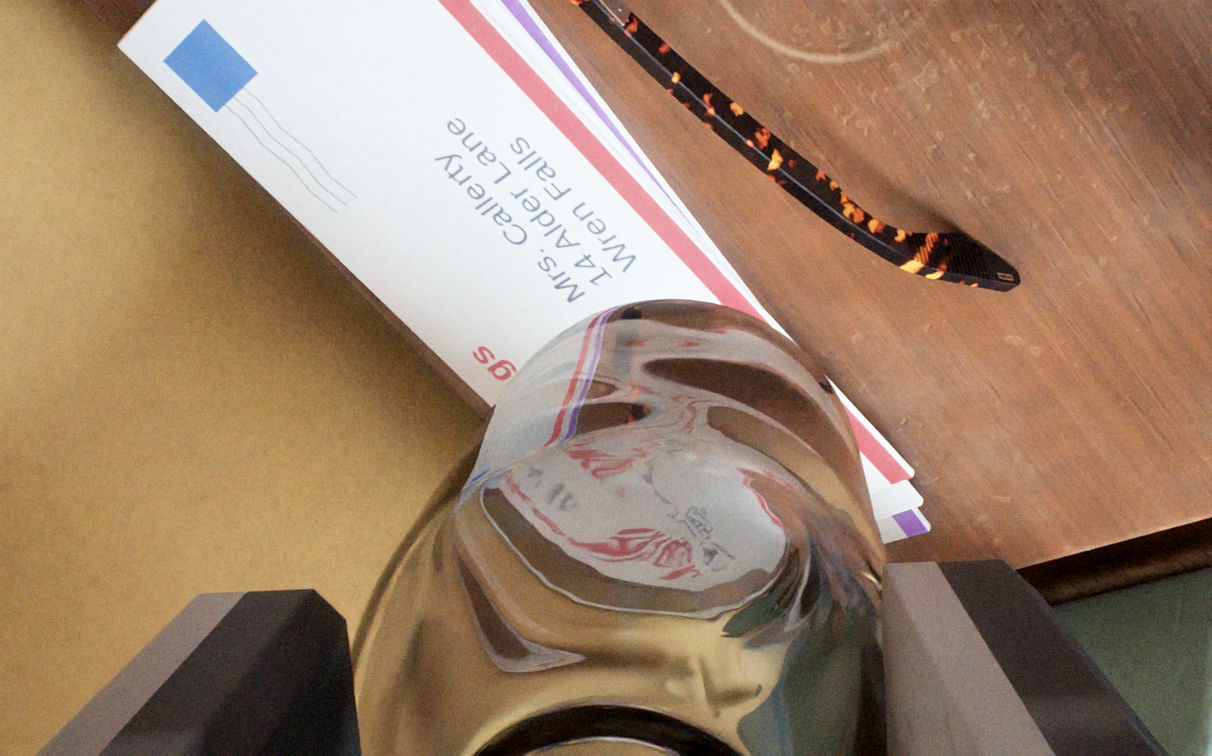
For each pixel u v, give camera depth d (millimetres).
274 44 429
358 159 447
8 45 470
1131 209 384
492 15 402
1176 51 353
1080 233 393
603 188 424
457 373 493
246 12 425
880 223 385
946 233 399
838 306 435
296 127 447
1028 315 415
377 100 430
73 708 420
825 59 385
